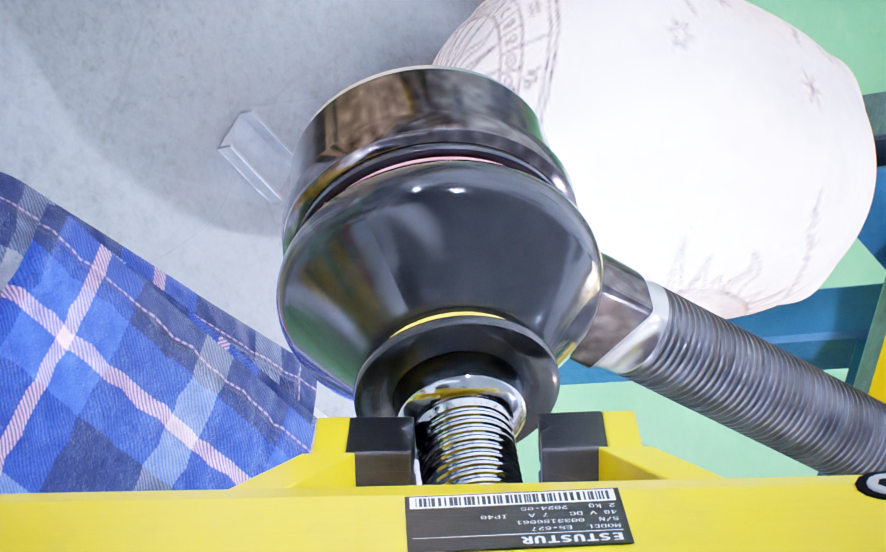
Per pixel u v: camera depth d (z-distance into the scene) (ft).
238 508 0.784
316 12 2.252
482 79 1.070
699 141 1.956
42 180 1.969
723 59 1.978
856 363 3.534
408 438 0.933
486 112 1.045
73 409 1.897
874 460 1.243
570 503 0.778
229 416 2.033
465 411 0.956
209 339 2.031
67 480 1.883
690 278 2.009
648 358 1.142
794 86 1.997
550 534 0.752
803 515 0.764
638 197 1.964
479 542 0.747
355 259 0.986
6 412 1.842
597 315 1.125
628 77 1.961
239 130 2.152
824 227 2.025
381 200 0.982
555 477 0.920
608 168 1.965
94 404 1.914
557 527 0.758
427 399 0.964
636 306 1.124
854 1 7.520
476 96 1.053
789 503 0.775
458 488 0.802
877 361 3.244
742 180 1.965
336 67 2.267
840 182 2.020
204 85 2.127
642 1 1.997
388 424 0.950
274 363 2.137
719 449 6.678
